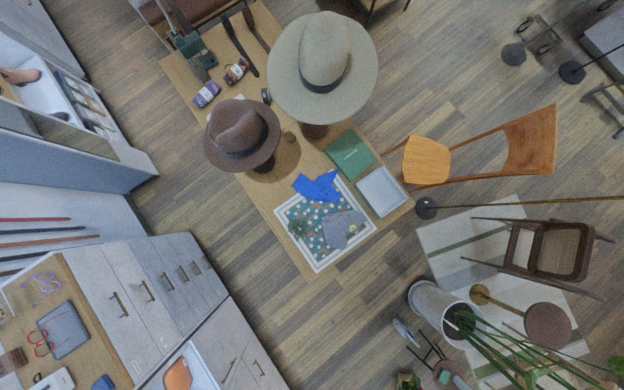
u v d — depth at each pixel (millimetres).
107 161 1234
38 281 703
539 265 1248
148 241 1136
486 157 1706
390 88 1774
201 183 1678
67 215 1131
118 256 923
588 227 931
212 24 1754
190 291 1184
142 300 895
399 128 1733
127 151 1481
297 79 459
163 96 1762
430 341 1545
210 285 1382
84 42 1818
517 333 1434
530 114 843
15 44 1252
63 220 1065
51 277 694
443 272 1596
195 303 1160
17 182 1006
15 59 1304
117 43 1818
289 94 454
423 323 1559
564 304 1571
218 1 1368
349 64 464
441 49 1817
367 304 1574
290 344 1541
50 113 1301
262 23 818
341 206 735
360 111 1750
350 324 1557
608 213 1656
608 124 1741
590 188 1678
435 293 1349
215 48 805
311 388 1507
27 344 681
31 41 1372
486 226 1636
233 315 1401
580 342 1540
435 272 1596
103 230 1267
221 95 783
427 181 1222
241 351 1250
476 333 1203
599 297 1014
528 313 1133
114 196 1514
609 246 1626
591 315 1568
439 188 1676
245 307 1570
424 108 1754
